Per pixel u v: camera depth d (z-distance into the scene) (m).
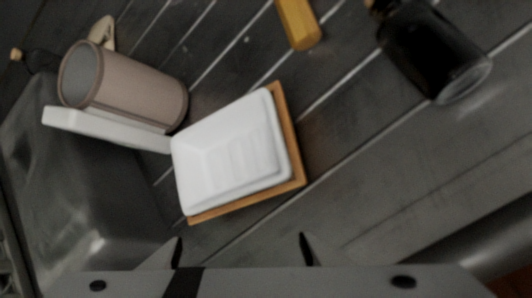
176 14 0.522
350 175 0.364
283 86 0.414
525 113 0.286
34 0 0.735
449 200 0.310
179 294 0.129
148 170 0.540
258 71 0.435
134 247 0.473
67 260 0.485
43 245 0.524
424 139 0.327
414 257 0.319
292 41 0.389
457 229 0.305
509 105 0.292
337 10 0.381
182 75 0.509
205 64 0.485
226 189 0.425
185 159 0.444
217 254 0.456
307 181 0.391
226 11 0.468
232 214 0.446
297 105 0.402
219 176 0.430
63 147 0.510
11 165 0.597
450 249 0.300
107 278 0.160
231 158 0.421
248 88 0.442
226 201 0.394
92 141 0.534
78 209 0.477
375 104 0.353
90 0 0.653
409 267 0.135
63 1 0.701
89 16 0.653
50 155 0.525
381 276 0.132
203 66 0.486
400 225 0.331
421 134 0.328
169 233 0.507
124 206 0.497
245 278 0.144
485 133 0.300
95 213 0.468
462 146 0.309
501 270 0.285
